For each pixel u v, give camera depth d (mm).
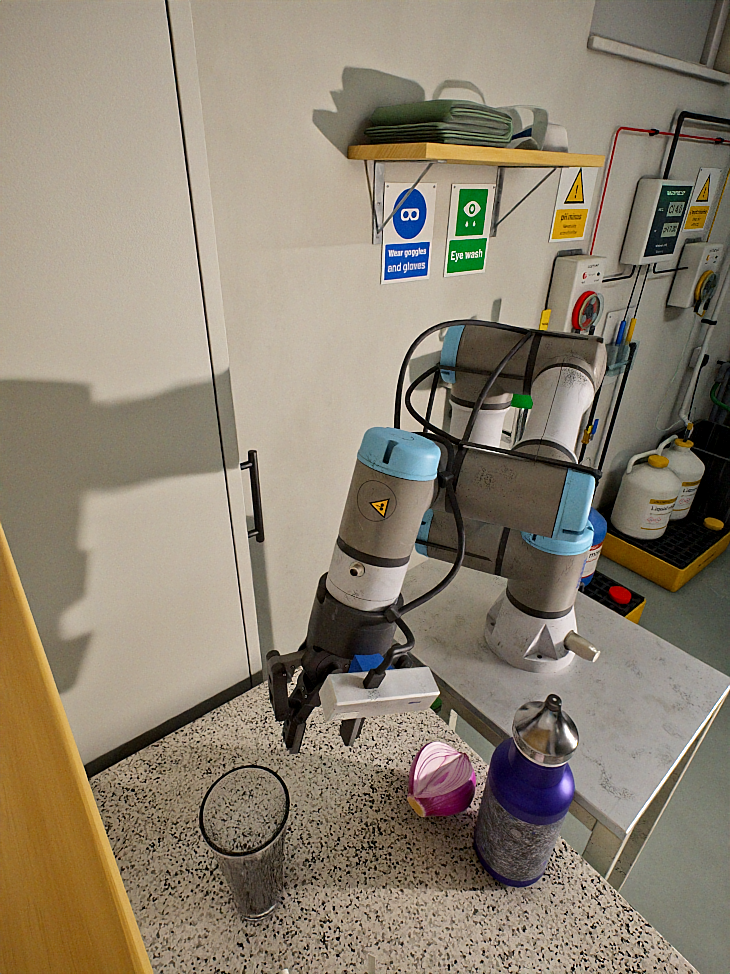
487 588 871
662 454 2406
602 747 630
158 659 623
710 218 2027
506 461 457
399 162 1023
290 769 613
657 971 462
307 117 957
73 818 104
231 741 641
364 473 400
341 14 921
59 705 128
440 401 1501
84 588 528
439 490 454
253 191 953
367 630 426
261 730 655
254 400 1130
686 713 673
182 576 595
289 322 1105
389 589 426
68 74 364
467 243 1314
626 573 2324
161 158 418
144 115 400
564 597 683
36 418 440
